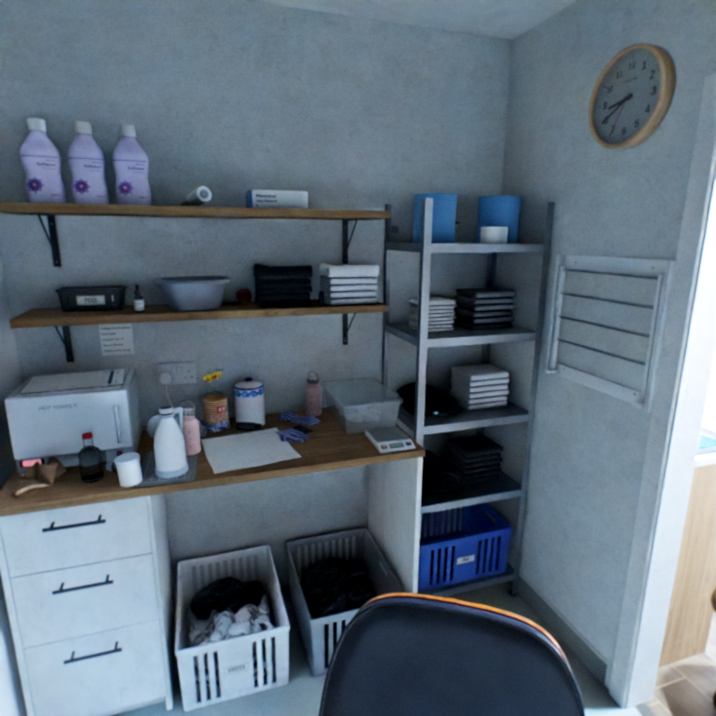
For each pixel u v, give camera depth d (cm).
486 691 88.8
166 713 178.4
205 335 204.7
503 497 222.3
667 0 147.7
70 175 177.4
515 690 87.1
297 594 213.5
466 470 226.5
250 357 212.6
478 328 211.2
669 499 162.3
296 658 202.0
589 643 196.7
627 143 158.9
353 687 93.7
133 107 178.7
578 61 181.9
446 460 253.3
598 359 182.6
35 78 168.0
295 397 223.1
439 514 259.0
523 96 212.2
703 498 183.2
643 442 166.4
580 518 197.1
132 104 178.4
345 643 94.5
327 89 197.8
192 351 204.6
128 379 175.5
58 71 169.6
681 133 146.4
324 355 222.9
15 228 175.9
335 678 94.5
